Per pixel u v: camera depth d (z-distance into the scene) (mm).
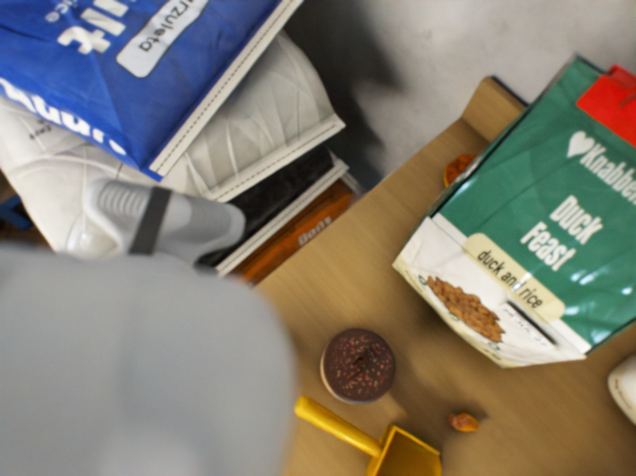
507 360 525
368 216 646
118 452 73
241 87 605
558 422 557
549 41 529
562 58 530
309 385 567
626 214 363
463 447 546
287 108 633
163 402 77
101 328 81
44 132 583
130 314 85
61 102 492
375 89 888
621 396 547
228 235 260
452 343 587
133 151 496
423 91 776
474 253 431
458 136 694
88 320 82
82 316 82
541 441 549
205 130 592
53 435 71
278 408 90
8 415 70
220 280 104
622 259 370
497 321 460
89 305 84
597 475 539
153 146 507
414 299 606
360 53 850
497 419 557
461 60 660
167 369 80
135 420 75
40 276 87
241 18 547
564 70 355
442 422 555
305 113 653
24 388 72
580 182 375
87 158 569
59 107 497
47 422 71
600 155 366
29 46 500
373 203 653
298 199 861
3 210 1408
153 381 78
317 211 962
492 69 625
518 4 530
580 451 546
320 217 966
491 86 617
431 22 658
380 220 644
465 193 424
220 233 259
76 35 502
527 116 387
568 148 375
